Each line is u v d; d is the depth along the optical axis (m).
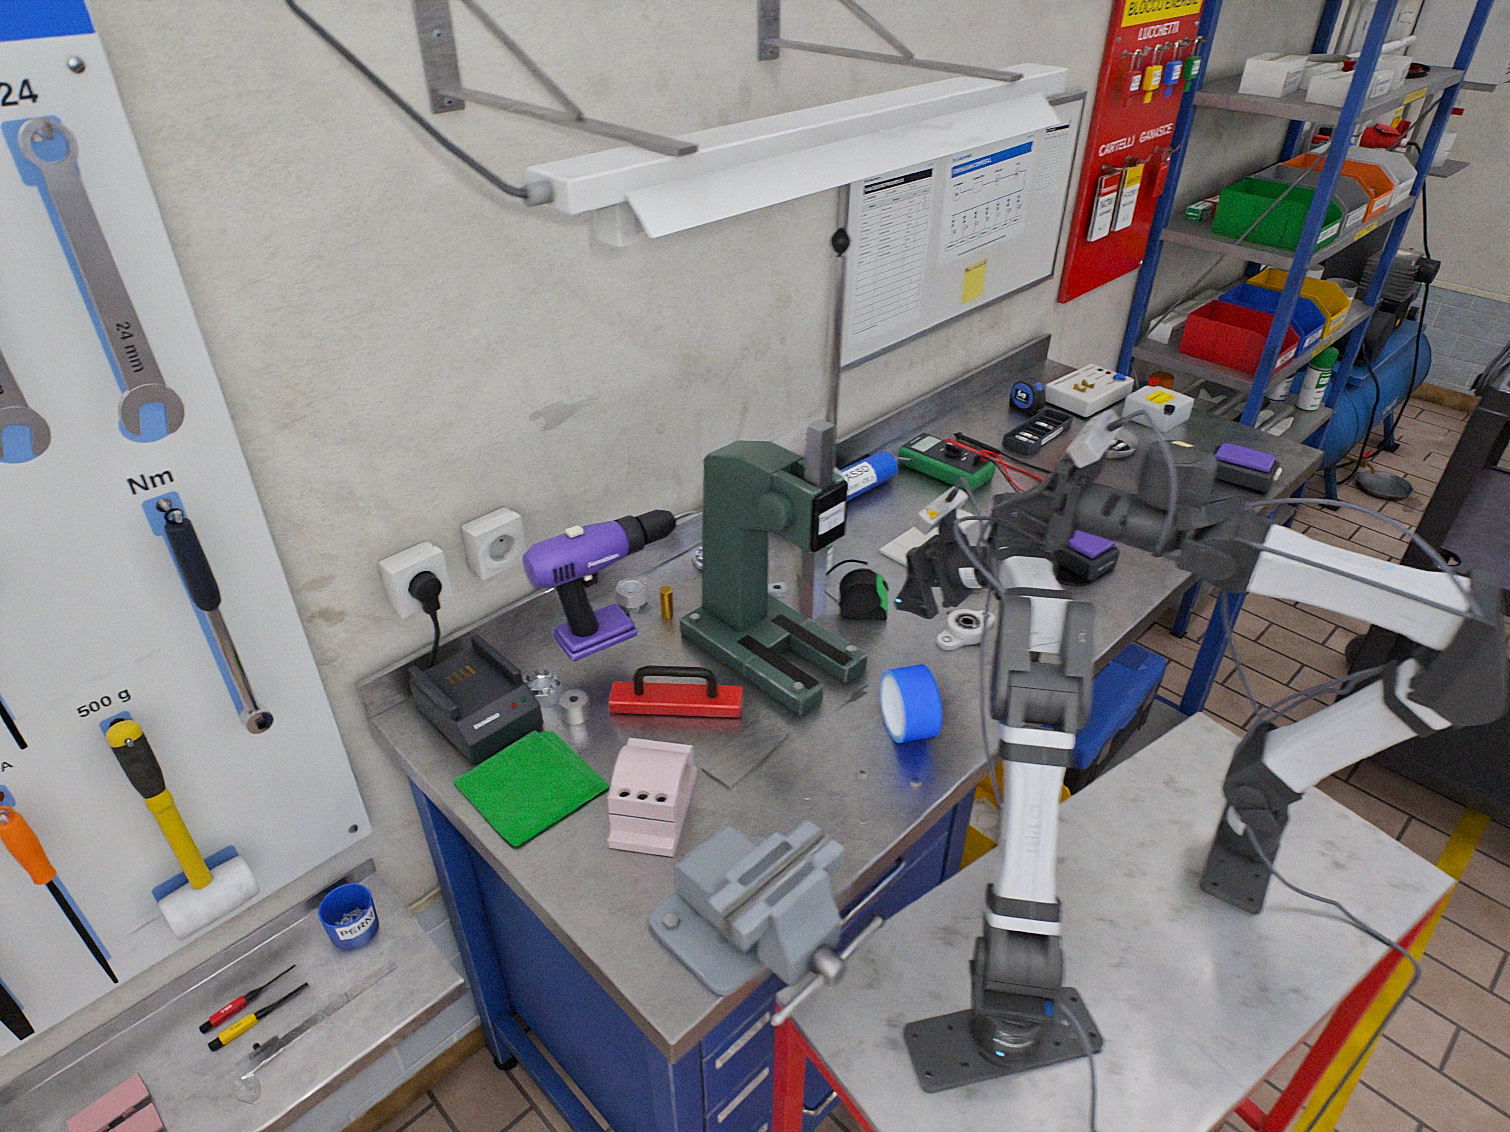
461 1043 1.808
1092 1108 0.936
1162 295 2.663
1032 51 1.778
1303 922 1.125
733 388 1.589
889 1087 0.974
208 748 1.165
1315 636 2.855
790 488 1.196
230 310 0.998
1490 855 2.223
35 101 0.802
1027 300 2.150
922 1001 1.048
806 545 1.220
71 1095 1.206
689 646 1.440
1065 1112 0.954
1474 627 0.892
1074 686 0.951
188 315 0.951
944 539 1.305
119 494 0.975
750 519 1.283
